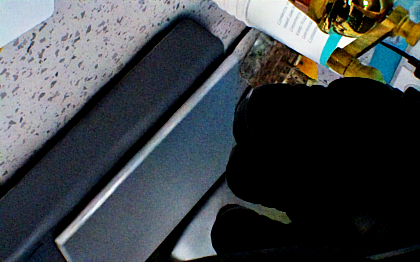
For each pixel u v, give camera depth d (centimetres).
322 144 13.3
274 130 13.1
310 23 59.4
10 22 30.0
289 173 16.3
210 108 62.9
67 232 54.0
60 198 54.6
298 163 15.2
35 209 54.2
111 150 56.5
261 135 13.3
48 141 58.9
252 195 16.3
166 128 57.9
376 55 103.1
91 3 51.2
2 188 57.2
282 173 16.2
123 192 57.6
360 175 14.4
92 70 57.6
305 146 14.9
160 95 58.6
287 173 16.2
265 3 60.7
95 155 56.2
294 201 16.3
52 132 58.5
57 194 54.7
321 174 15.2
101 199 55.2
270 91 13.2
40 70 51.1
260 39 87.3
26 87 51.0
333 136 13.1
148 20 60.4
